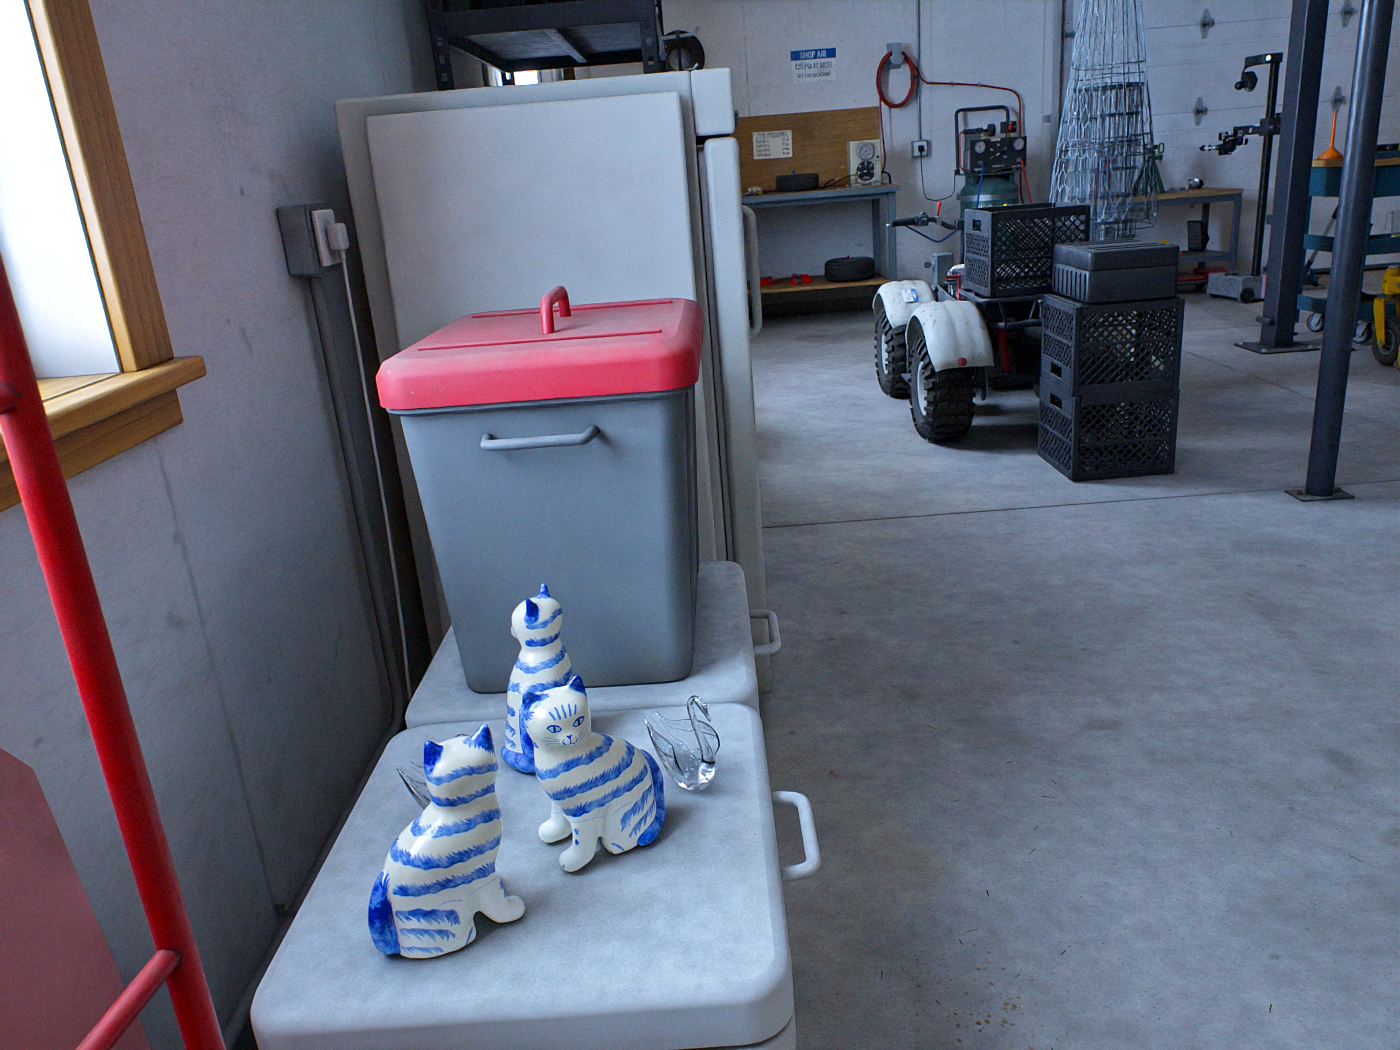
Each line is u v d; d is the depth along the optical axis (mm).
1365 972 1330
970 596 2535
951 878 1562
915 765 1856
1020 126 6949
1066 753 1856
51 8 1030
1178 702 1992
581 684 958
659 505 1219
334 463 1749
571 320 1374
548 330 1272
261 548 1449
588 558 1245
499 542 1239
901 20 6777
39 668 965
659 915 904
